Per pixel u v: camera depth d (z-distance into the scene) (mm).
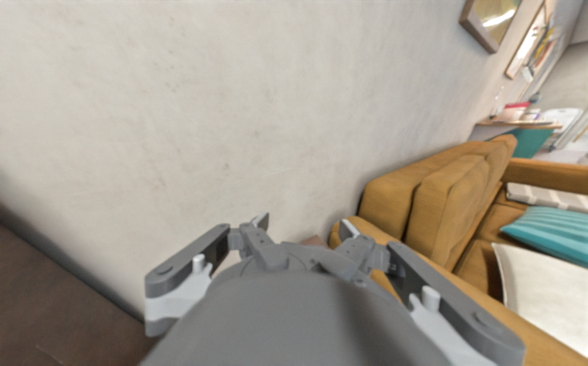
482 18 556
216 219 312
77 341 194
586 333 270
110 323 240
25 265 168
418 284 61
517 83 1625
